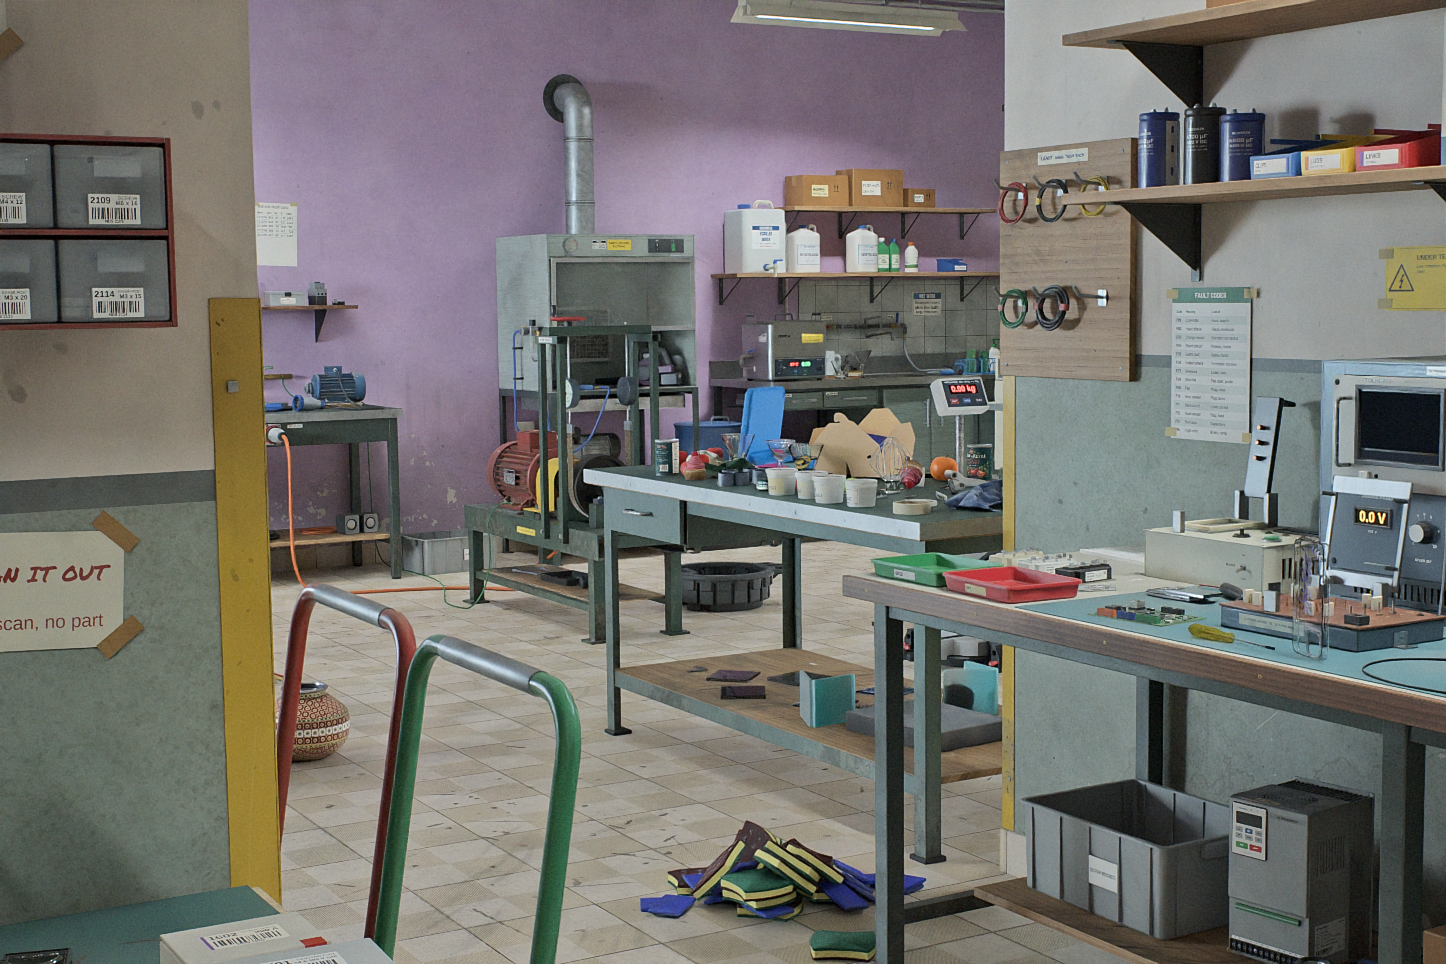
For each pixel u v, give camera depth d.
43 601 1.489
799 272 10.651
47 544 1.487
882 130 11.065
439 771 5.449
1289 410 3.625
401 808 2.232
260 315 1.557
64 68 1.468
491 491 10.017
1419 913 2.595
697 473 5.429
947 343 11.403
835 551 9.954
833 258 10.965
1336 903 3.242
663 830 4.824
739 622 7.849
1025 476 4.302
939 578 3.425
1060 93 4.126
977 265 11.479
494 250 9.922
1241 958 3.307
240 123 1.539
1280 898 3.231
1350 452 3.112
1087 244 4.049
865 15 9.649
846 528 4.643
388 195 9.614
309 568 9.550
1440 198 3.305
